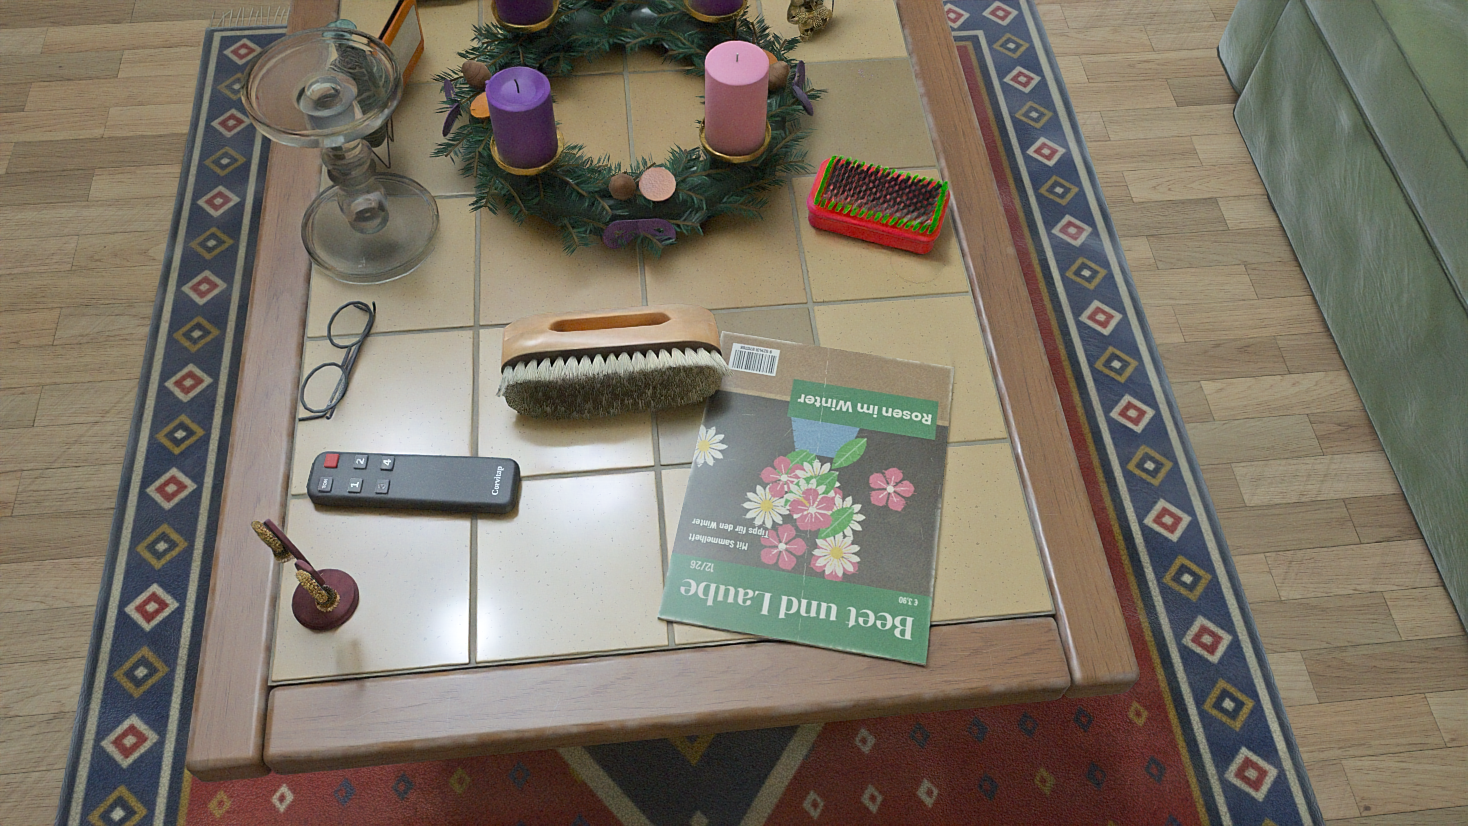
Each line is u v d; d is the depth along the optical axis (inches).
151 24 83.93
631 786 56.65
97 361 68.82
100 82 80.76
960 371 42.10
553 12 47.18
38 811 55.50
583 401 39.99
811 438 40.27
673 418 40.74
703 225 45.35
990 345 42.77
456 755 35.45
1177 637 61.39
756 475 39.46
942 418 40.81
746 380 41.45
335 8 51.31
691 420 40.72
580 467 39.63
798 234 45.33
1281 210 74.04
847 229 44.89
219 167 76.72
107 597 60.98
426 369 41.54
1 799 55.75
